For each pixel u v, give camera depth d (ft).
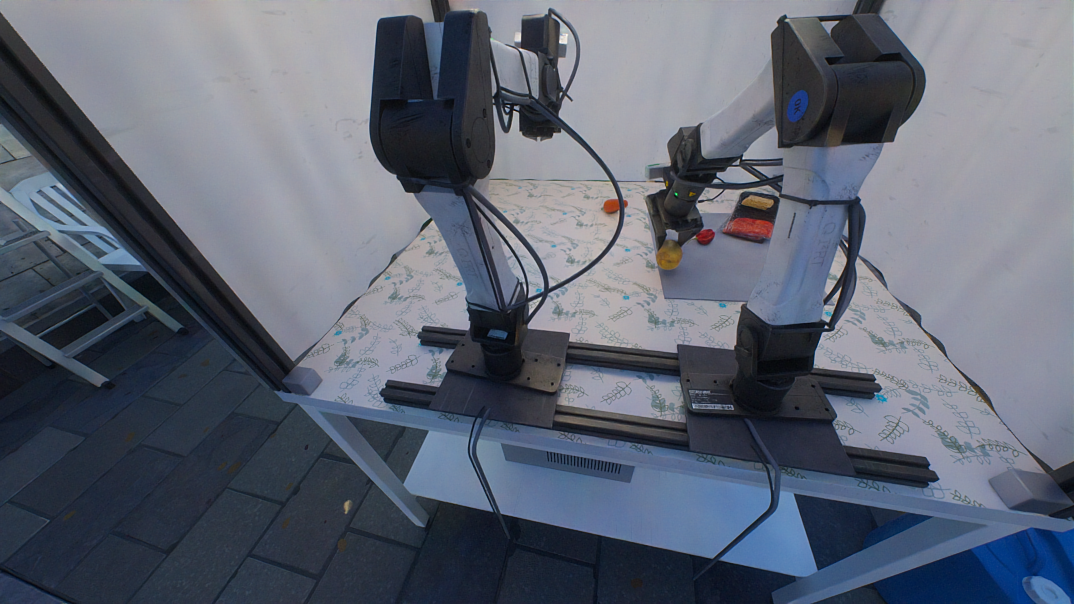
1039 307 1.512
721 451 1.463
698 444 1.492
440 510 3.935
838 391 1.735
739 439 1.497
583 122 3.759
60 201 5.832
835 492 1.488
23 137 1.072
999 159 1.719
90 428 5.072
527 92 1.381
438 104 0.889
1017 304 1.586
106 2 1.233
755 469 1.510
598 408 1.792
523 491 3.326
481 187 1.081
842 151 1.022
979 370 1.742
